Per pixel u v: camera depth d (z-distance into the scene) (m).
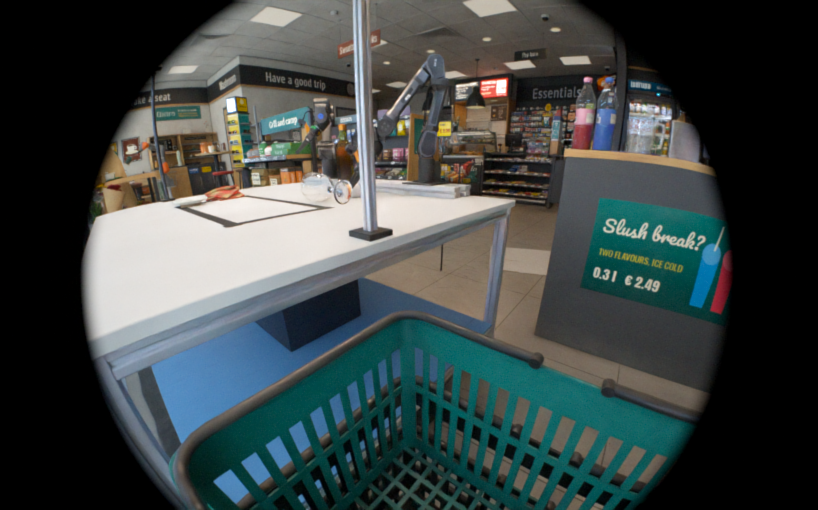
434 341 0.367
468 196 1.047
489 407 0.333
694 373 0.997
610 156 0.999
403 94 0.952
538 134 6.762
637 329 1.120
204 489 0.199
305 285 0.423
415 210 0.780
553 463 0.291
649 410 0.223
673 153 0.859
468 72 6.576
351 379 0.326
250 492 0.239
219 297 0.313
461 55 5.387
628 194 1.003
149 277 0.355
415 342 0.388
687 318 0.978
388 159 3.710
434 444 0.403
